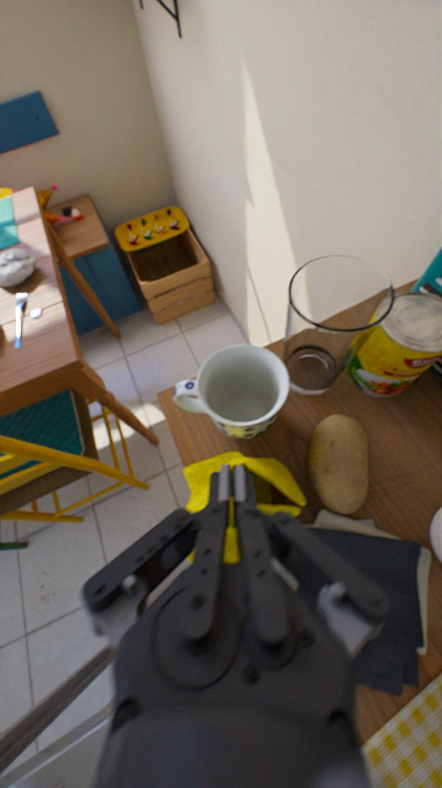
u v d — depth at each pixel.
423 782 0.212
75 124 1.203
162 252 1.796
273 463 0.286
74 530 1.174
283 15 0.455
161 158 1.430
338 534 0.268
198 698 0.083
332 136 0.466
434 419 0.329
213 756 0.057
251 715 0.063
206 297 1.565
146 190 1.520
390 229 0.439
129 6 1.014
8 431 0.878
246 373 0.322
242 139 0.720
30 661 1.001
